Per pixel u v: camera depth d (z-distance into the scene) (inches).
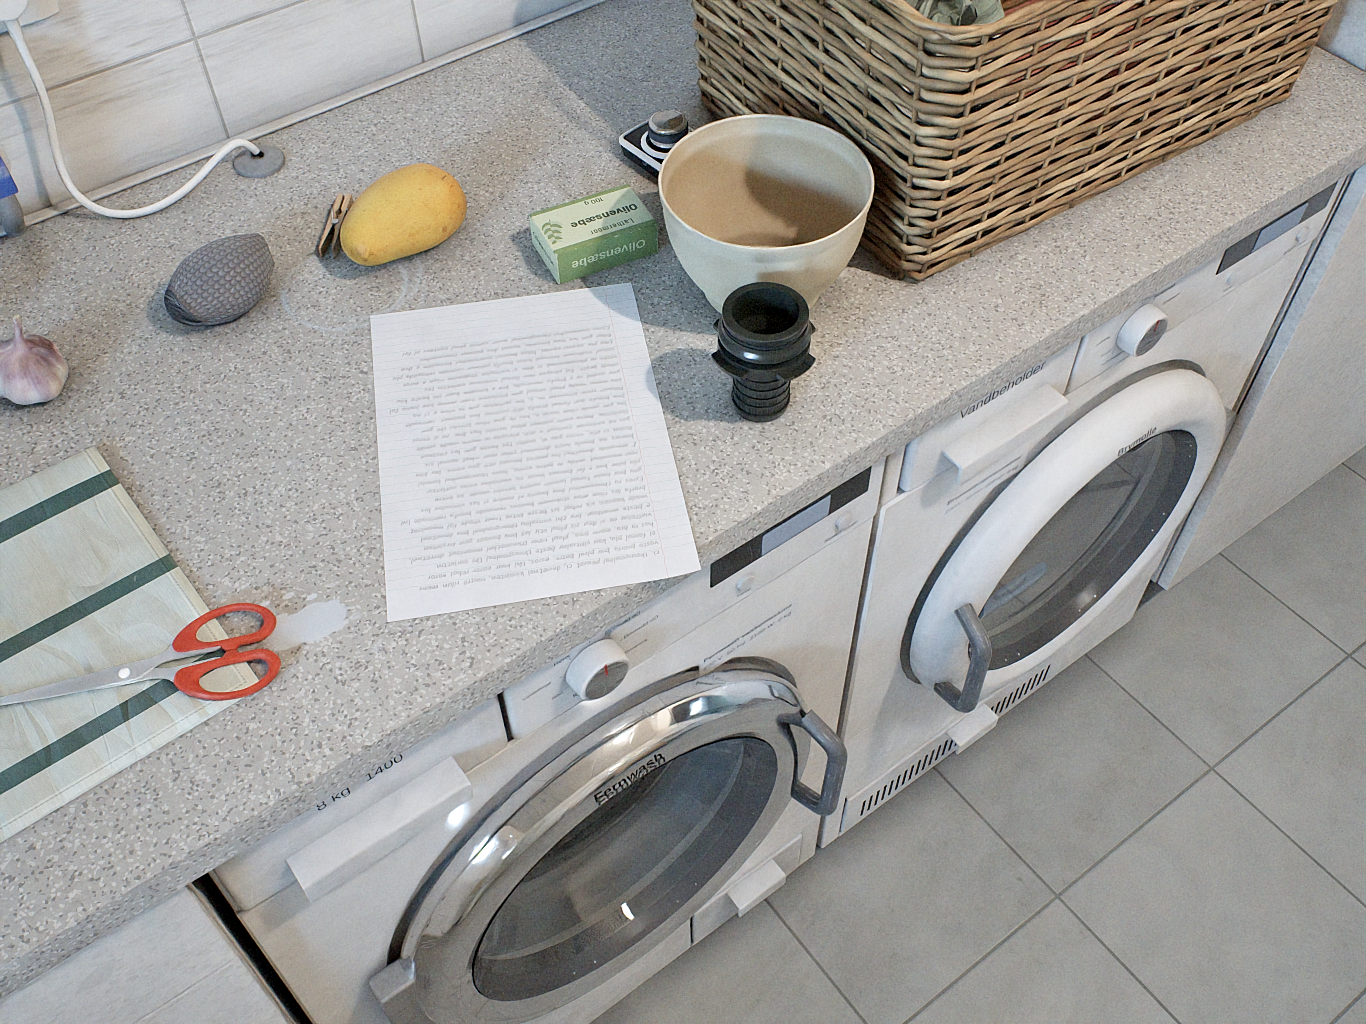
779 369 35.90
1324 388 65.93
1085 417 50.04
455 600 34.30
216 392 39.04
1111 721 72.13
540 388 39.08
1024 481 49.65
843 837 67.91
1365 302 60.88
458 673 32.94
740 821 52.79
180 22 43.04
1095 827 68.25
